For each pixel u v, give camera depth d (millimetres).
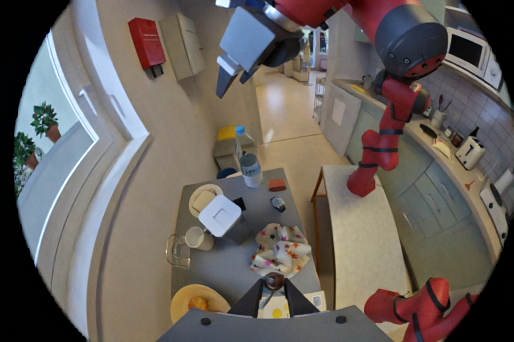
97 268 113
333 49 1194
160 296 271
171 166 640
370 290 362
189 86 968
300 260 402
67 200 136
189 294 300
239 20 103
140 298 192
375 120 990
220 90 221
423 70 68
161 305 248
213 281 367
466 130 338
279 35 110
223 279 374
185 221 546
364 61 1258
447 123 524
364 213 652
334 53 1210
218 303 304
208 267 405
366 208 670
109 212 222
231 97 1460
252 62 143
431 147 486
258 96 3570
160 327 173
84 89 198
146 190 424
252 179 570
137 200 363
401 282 323
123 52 266
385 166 474
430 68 61
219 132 1590
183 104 854
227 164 1412
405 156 733
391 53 81
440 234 380
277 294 329
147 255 319
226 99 1465
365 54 1185
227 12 793
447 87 418
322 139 2002
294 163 1725
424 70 68
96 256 128
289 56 150
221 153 1312
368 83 1104
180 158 748
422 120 704
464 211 231
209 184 667
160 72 557
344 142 1503
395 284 331
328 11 83
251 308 76
